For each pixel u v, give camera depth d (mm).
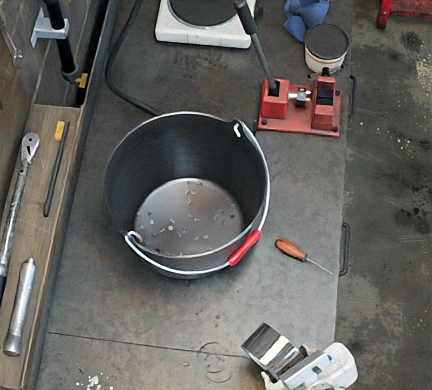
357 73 3139
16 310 1275
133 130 1707
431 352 2634
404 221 2852
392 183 2921
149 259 1600
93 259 1821
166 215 1865
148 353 1722
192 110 1998
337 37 2001
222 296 1781
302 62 2063
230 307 1769
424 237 2823
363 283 2747
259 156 1687
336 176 1915
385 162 2960
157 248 1828
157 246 1830
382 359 2625
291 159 1935
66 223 1840
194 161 1857
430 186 2915
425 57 3177
